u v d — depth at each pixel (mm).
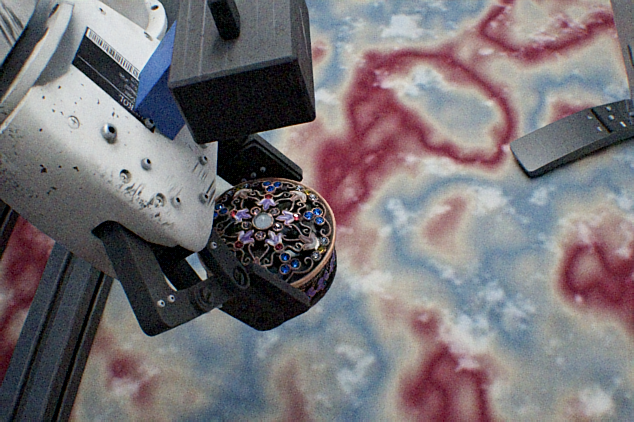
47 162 267
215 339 558
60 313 537
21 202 280
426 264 580
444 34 748
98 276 572
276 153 393
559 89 684
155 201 291
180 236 299
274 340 553
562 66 703
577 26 738
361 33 761
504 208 605
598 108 636
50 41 261
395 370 527
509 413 497
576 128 625
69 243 298
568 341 525
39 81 263
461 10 770
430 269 577
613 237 576
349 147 664
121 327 572
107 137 279
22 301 597
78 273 558
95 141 275
